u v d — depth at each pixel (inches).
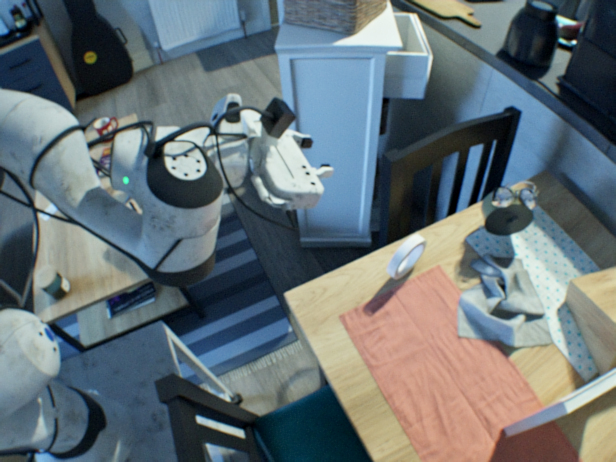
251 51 115.11
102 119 62.70
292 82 43.14
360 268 32.04
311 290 30.98
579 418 23.18
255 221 73.08
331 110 46.34
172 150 16.52
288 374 55.32
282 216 73.55
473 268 31.53
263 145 21.41
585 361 25.67
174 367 27.60
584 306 26.37
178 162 16.09
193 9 104.58
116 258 48.72
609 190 33.76
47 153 15.90
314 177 21.53
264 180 20.73
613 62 30.11
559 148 38.12
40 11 82.81
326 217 63.45
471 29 45.69
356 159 52.79
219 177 17.02
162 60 114.99
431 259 32.27
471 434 23.49
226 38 120.08
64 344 57.99
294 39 38.50
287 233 71.07
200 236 17.09
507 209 30.01
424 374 26.35
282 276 65.60
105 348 28.48
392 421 24.52
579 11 120.65
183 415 19.33
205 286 64.60
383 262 32.30
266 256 68.18
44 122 15.69
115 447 22.25
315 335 28.64
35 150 15.48
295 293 30.87
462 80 48.26
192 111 96.38
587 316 26.06
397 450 23.30
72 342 49.31
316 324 29.18
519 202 29.53
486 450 22.70
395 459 22.94
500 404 24.56
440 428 23.93
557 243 32.51
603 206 35.17
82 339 53.04
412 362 26.95
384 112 48.67
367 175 54.77
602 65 31.38
